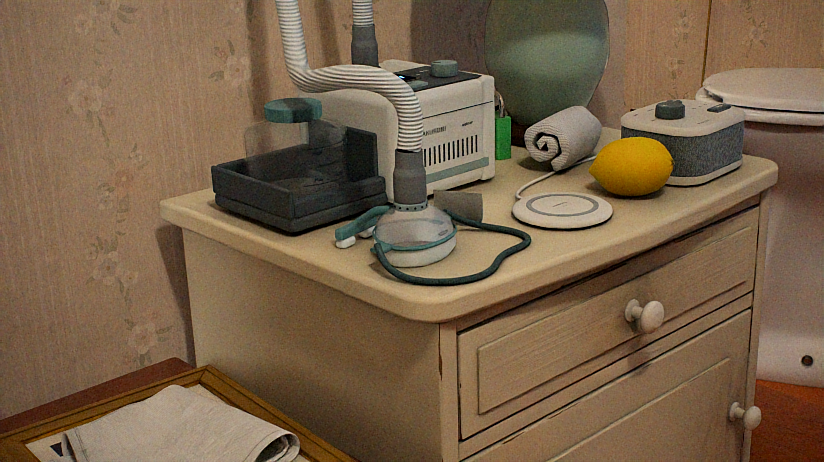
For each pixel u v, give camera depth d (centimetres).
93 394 104.1
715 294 116.5
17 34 102.7
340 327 98.7
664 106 113.4
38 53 104.4
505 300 91.6
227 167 108.4
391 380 95.1
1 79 102.6
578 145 117.1
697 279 113.3
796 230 202.6
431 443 93.1
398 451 96.9
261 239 101.7
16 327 109.2
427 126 107.4
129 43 110.6
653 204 107.4
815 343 207.1
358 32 114.3
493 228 101.0
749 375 126.4
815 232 201.4
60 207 109.5
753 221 119.1
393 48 134.6
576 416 104.5
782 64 231.6
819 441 188.5
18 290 108.5
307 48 125.8
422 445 94.1
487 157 114.2
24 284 108.7
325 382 102.7
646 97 259.0
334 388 101.9
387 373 95.2
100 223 112.9
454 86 109.3
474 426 94.4
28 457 88.3
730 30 238.6
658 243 102.9
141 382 106.1
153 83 113.4
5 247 106.5
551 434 102.4
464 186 114.9
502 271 92.0
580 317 100.8
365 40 114.5
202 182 120.2
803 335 208.0
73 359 114.3
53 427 92.7
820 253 202.6
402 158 92.9
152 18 111.7
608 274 102.8
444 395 90.8
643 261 106.3
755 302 123.5
